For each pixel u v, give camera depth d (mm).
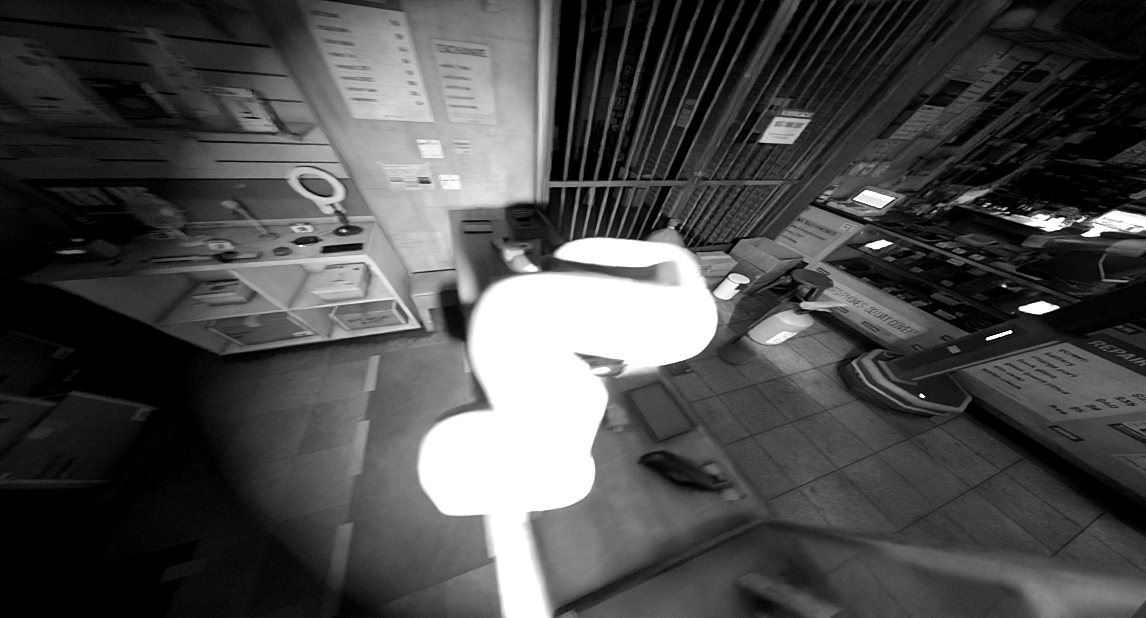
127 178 1047
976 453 1502
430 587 955
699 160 1723
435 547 1032
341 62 942
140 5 746
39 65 689
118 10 743
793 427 1534
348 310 1601
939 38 1443
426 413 1424
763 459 1385
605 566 449
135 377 1452
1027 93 1927
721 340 2029
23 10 708
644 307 186
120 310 1133
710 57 2666
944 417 1665
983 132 2177
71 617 844
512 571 436
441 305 1696
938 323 1742
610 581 436
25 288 1205
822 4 1825
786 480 1317
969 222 3363
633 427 635
